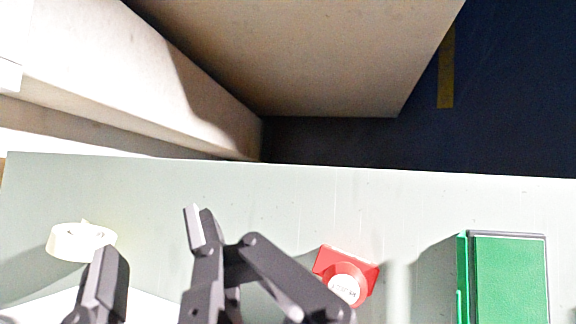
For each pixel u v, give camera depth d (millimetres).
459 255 184
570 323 224
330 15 474
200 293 104
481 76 1000
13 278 337
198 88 604
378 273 241
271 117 1142
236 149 817
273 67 691
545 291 220
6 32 249
